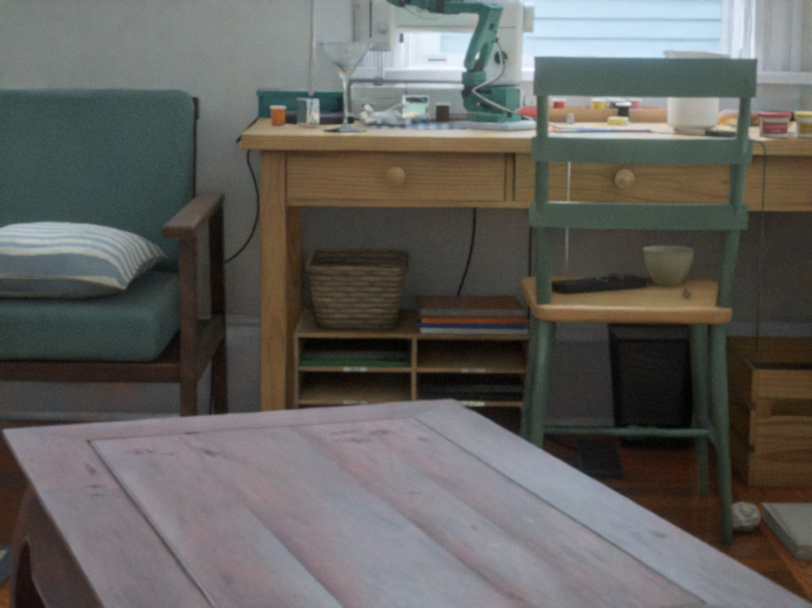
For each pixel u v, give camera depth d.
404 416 2.454
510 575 1.771
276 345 3.590
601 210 3.217
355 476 2.137
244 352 4.281
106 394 4.297
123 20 4.169
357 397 3.865
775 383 3.732
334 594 1.708
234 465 2.183
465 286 4.274
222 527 1.923
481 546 1.865
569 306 3.283
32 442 2.286
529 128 3.703
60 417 4.293
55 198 3.890
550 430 3.509
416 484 2.105
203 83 4.193
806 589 3.103
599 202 3.553
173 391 4.296
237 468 2.168
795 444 3.753
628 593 1.720
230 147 4.218
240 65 4.187
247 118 4.207
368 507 2.006
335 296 3.824
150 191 3.892
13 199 3.889
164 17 4.168
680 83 3.139
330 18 4.169
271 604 1.677
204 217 3.588
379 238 4.254
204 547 1.851
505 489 2.087
